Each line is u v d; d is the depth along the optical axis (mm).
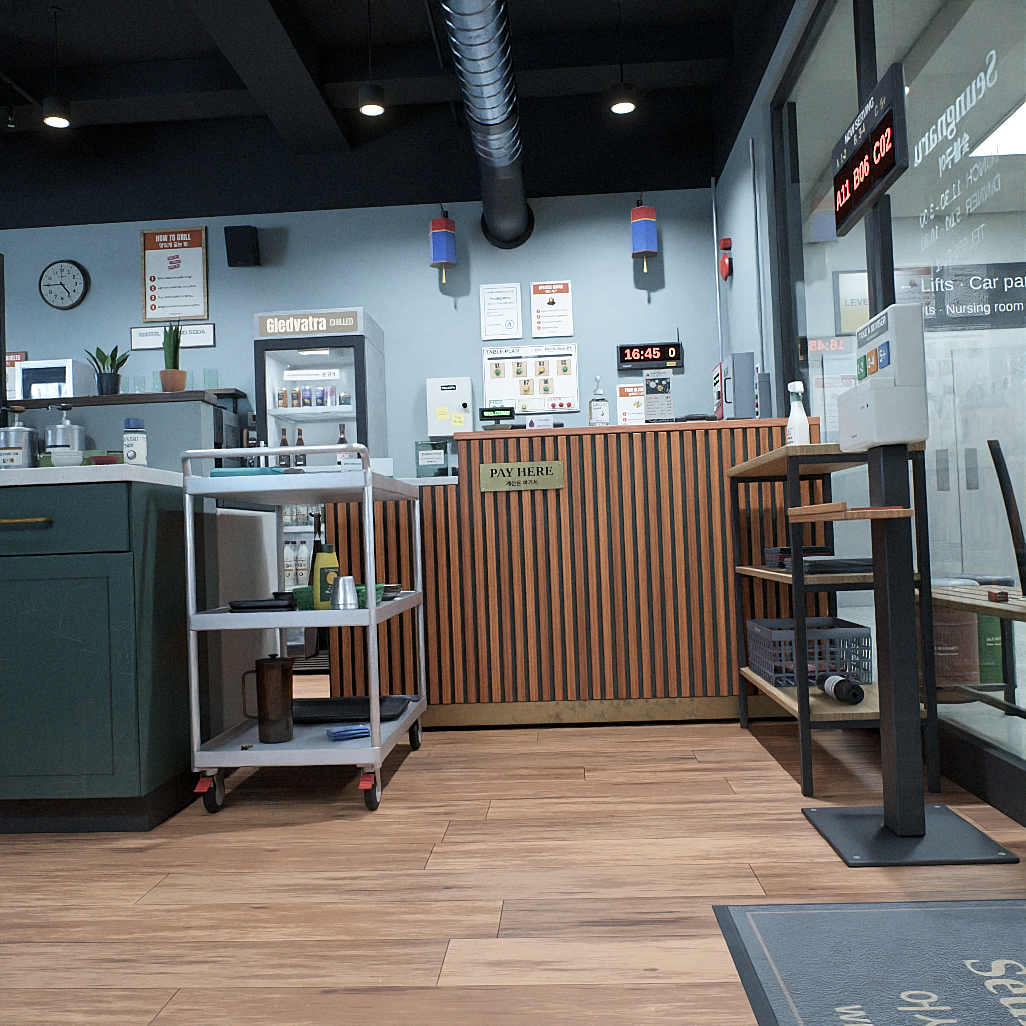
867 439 2098
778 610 3500
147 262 5959
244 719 3123
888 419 2059
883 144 2046
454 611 3556
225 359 5922
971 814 2297
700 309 5762
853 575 2519
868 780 2643
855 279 8367
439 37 5099
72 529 2364
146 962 1642
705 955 1590
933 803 2400
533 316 5807
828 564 2631
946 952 1543
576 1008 1428
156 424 2859
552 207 5829
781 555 3105
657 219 5791
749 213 4813
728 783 2671
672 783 2695
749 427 3514
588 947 1640
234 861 2161
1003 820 2240
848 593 8295
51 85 5250
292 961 1627
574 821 2371
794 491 2530
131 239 5976
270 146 5939
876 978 1464
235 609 2725
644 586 3518
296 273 5910
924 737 2790
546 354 5796
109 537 2358
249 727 2946
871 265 3096
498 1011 1428
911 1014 1351
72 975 1600
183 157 5970
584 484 3542
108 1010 1473
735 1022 1368
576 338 5801
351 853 2188
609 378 5783
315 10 4793
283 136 5661
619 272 5796
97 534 2360
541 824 2356
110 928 1797
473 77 4104
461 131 5873
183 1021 1430
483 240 5848
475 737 3427
